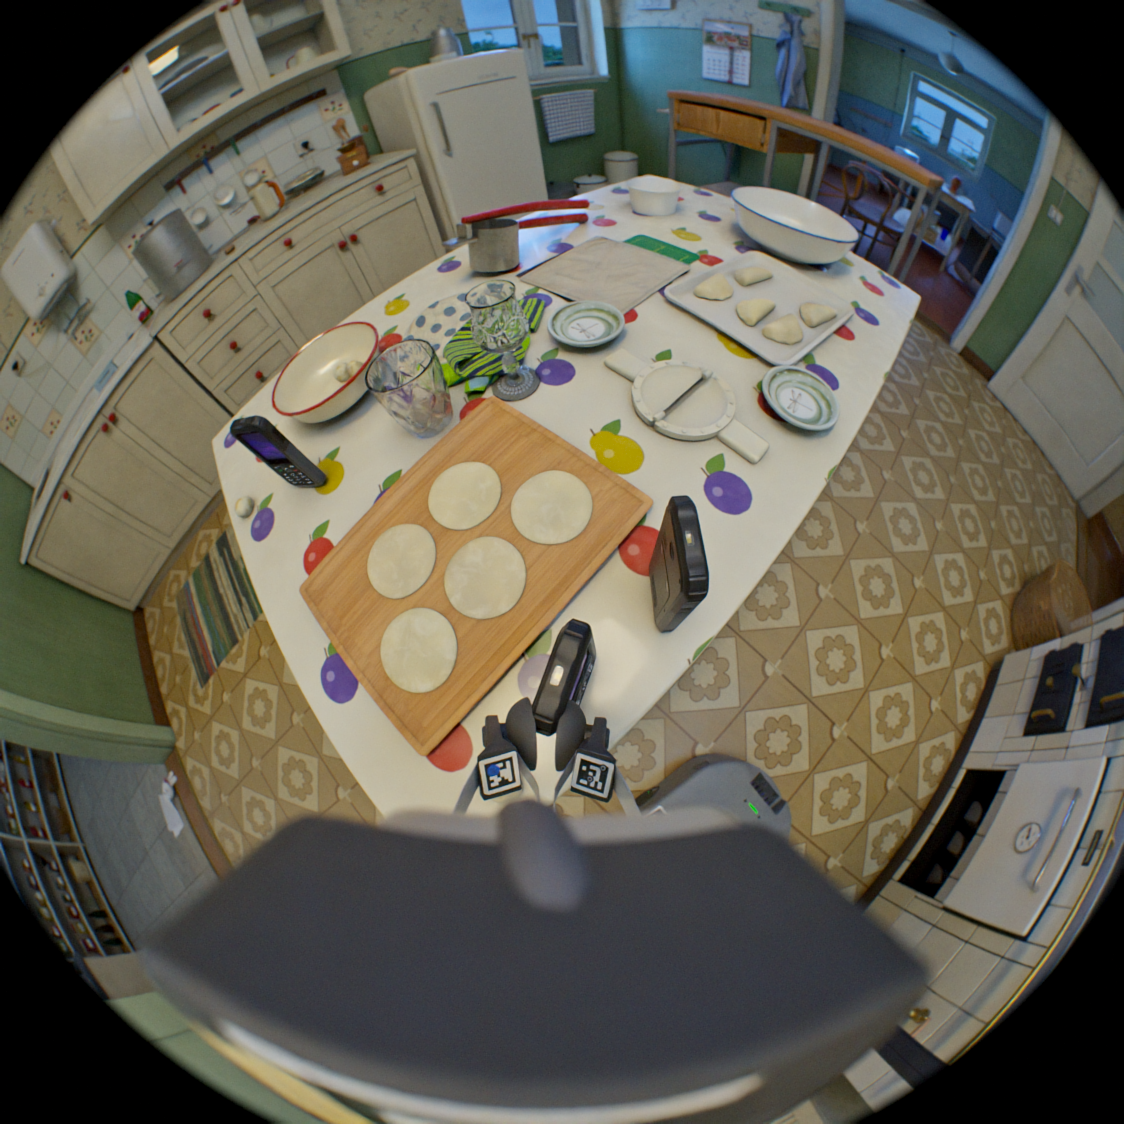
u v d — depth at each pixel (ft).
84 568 2.781
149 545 3.766
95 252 1.397
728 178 4.320
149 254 1.867
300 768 3.172
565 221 1.861
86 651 2.460
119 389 2.350
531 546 1.134
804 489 1.136
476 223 1.640
